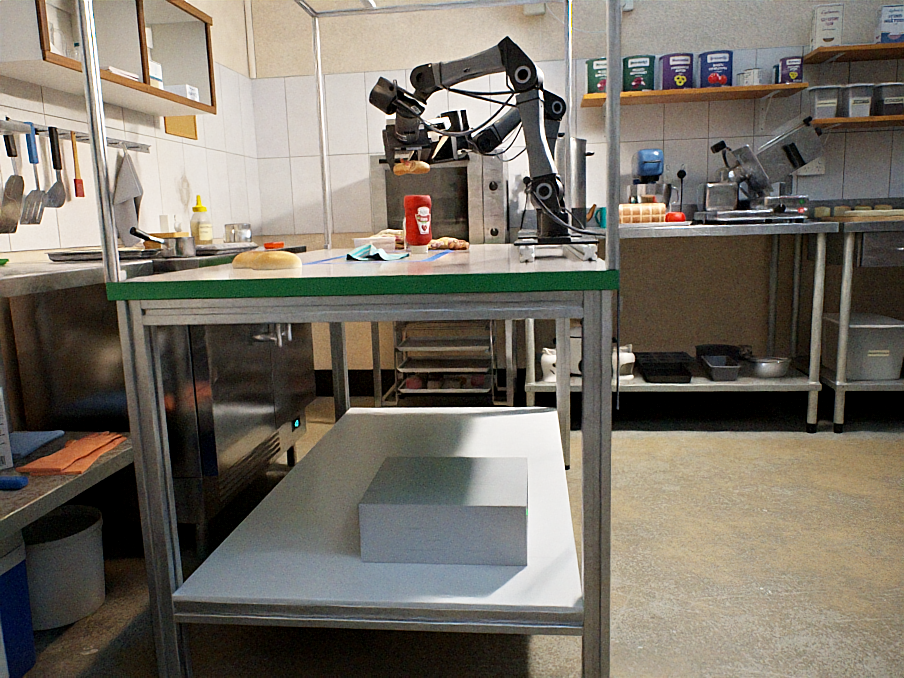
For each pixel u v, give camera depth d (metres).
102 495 2.064
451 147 1.921
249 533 1.694
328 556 1.564
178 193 2.995
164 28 2.770
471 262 1.552
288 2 3.684
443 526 1.496
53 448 1.798
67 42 2.296
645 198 3.214
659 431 3.172
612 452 2.911
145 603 1.848
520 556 1.488
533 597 1.367
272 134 3.805
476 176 3.145
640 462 2.783
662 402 3.659
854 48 3.149
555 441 2.316
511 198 3.708
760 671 1.493
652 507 2.351
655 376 3.125
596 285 1.216
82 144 2.368
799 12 3.400
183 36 2.766
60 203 2.245
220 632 1.704
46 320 1.991
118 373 1.991
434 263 1.559
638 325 3.745
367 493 1.565
